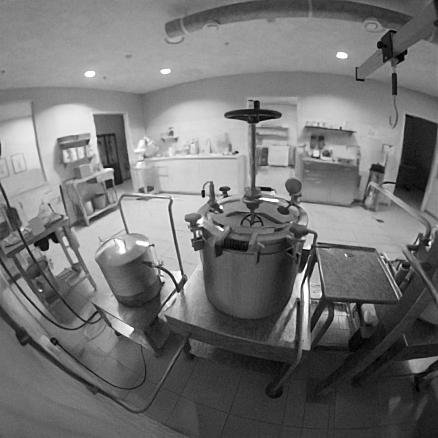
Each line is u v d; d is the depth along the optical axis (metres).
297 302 0.754
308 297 0.778
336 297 0.623
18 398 0.054
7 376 0.067
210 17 0.996
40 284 0.993
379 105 2.415
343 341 0.847
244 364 0.832
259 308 0.670
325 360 0.878
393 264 0.760
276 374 0.757
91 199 2.944
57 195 2.455
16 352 0.136
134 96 3.690
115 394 0.658
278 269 0.589
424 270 0.267
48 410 0.079
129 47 1.556
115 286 0.847
